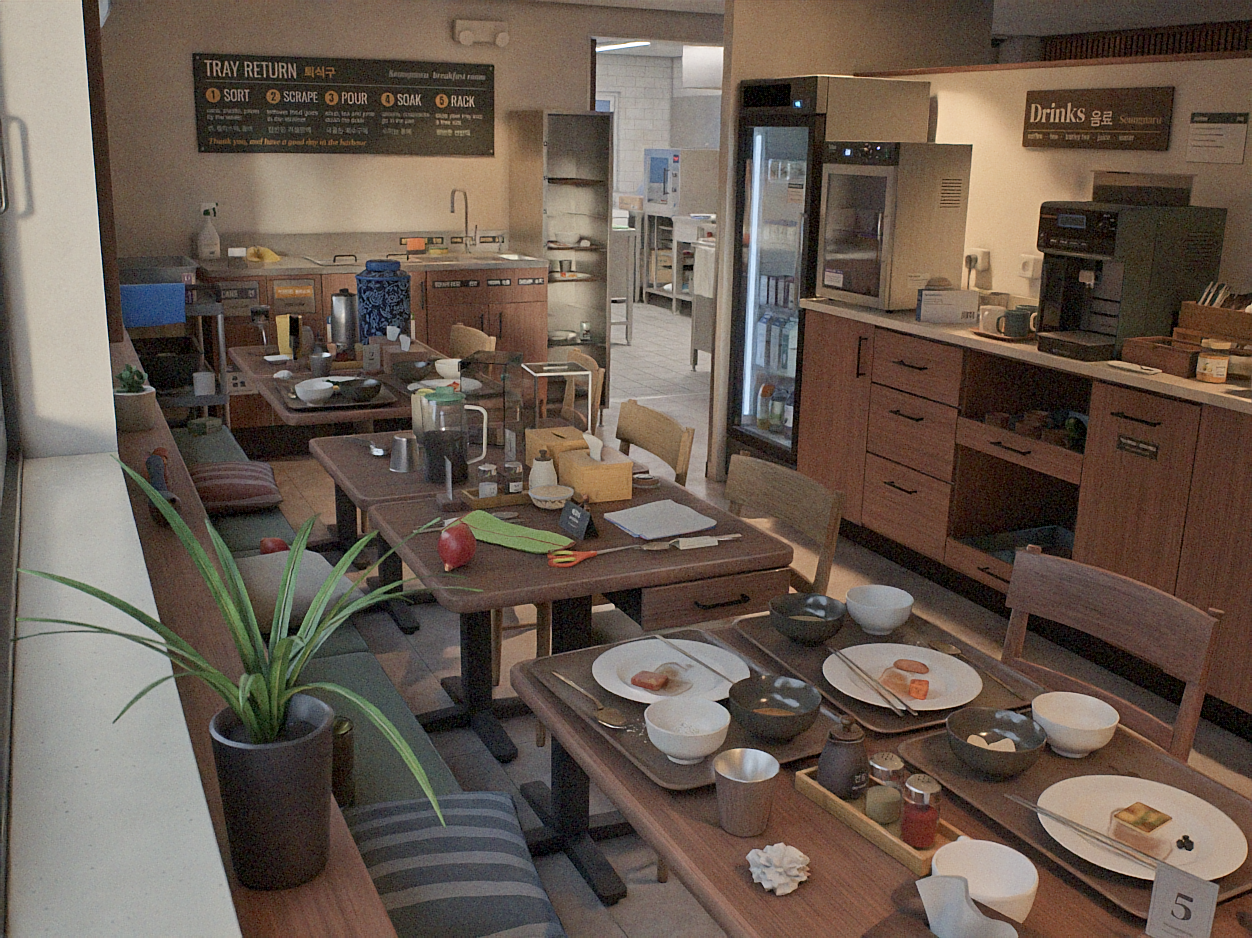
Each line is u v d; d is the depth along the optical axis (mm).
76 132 1534
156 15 5565
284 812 914
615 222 11216
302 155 6000
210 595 1539
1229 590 3106
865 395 4460
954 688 1707
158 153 5715
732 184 5177
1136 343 3410
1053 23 6724
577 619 2468
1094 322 3663
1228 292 3473
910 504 4279
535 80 6412
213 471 3430
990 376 4019
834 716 1622
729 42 5037
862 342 4446
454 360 3929
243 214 5948
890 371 4312
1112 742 1580
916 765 1492
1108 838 1322
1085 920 1220
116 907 675
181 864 717
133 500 1930
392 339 4143
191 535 950
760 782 1333
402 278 4261
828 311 4579
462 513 2520
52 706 911
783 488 2672
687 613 2252
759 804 1346
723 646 1845
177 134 5730
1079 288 3676
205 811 775
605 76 11587
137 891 690
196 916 669
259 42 5785
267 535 3236
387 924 901
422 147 6230
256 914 908
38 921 660
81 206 1557
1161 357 3335
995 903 1143
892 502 4372
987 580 3949
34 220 1538
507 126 6409
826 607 1930
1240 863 1279
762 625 1947
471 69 6239
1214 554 3138
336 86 5974
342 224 6166
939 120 4827
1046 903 1248
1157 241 3455
